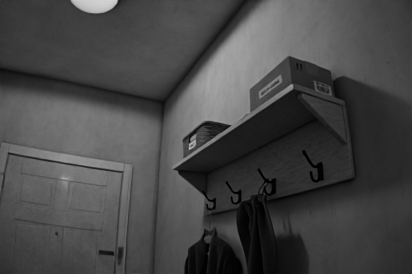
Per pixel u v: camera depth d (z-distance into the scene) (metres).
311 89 0.843
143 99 2.765
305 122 1.011
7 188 2.044
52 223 2.119
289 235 1.023
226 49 1.779
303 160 1.007
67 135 2.374
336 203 0.863
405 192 0.660
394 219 0.672
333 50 0.976
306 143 1.008
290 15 1.236
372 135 0.786
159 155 2.665
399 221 0.658
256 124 1.039
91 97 2.560
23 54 2.103
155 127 2.731
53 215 2.141
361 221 0.766
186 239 1.829
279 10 1.320
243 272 1.225
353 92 0.873
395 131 0.718
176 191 2.133
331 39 0.991
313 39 1.080
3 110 2.194
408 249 0.614
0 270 1.829
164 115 2.761
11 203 2.025
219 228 1.484
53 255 2.046
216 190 1.547
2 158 2.076
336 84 0.944
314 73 0.903
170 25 1.859
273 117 0.983
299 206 1.008
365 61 0.843
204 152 1.335
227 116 1.620
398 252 0.638
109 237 2.271
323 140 0.937
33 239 2.020
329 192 0.897
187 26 1.867
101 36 1.953
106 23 1.833
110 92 2.649
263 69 1.370
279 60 1.265
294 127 1.054
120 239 2.286
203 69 2.066
